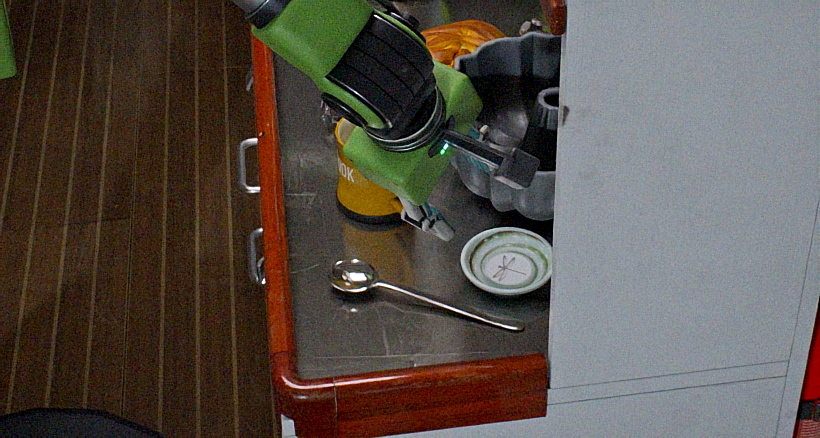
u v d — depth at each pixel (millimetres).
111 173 3015
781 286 1306
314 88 1725
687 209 1233
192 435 2446
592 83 1138
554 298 1271
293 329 1360
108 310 2688
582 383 1340
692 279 1283
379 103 975
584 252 1243
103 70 3319
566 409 1357
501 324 1401
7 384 2539
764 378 1378
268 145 1579
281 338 1343
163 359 2587
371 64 973
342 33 969
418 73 991
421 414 1324
